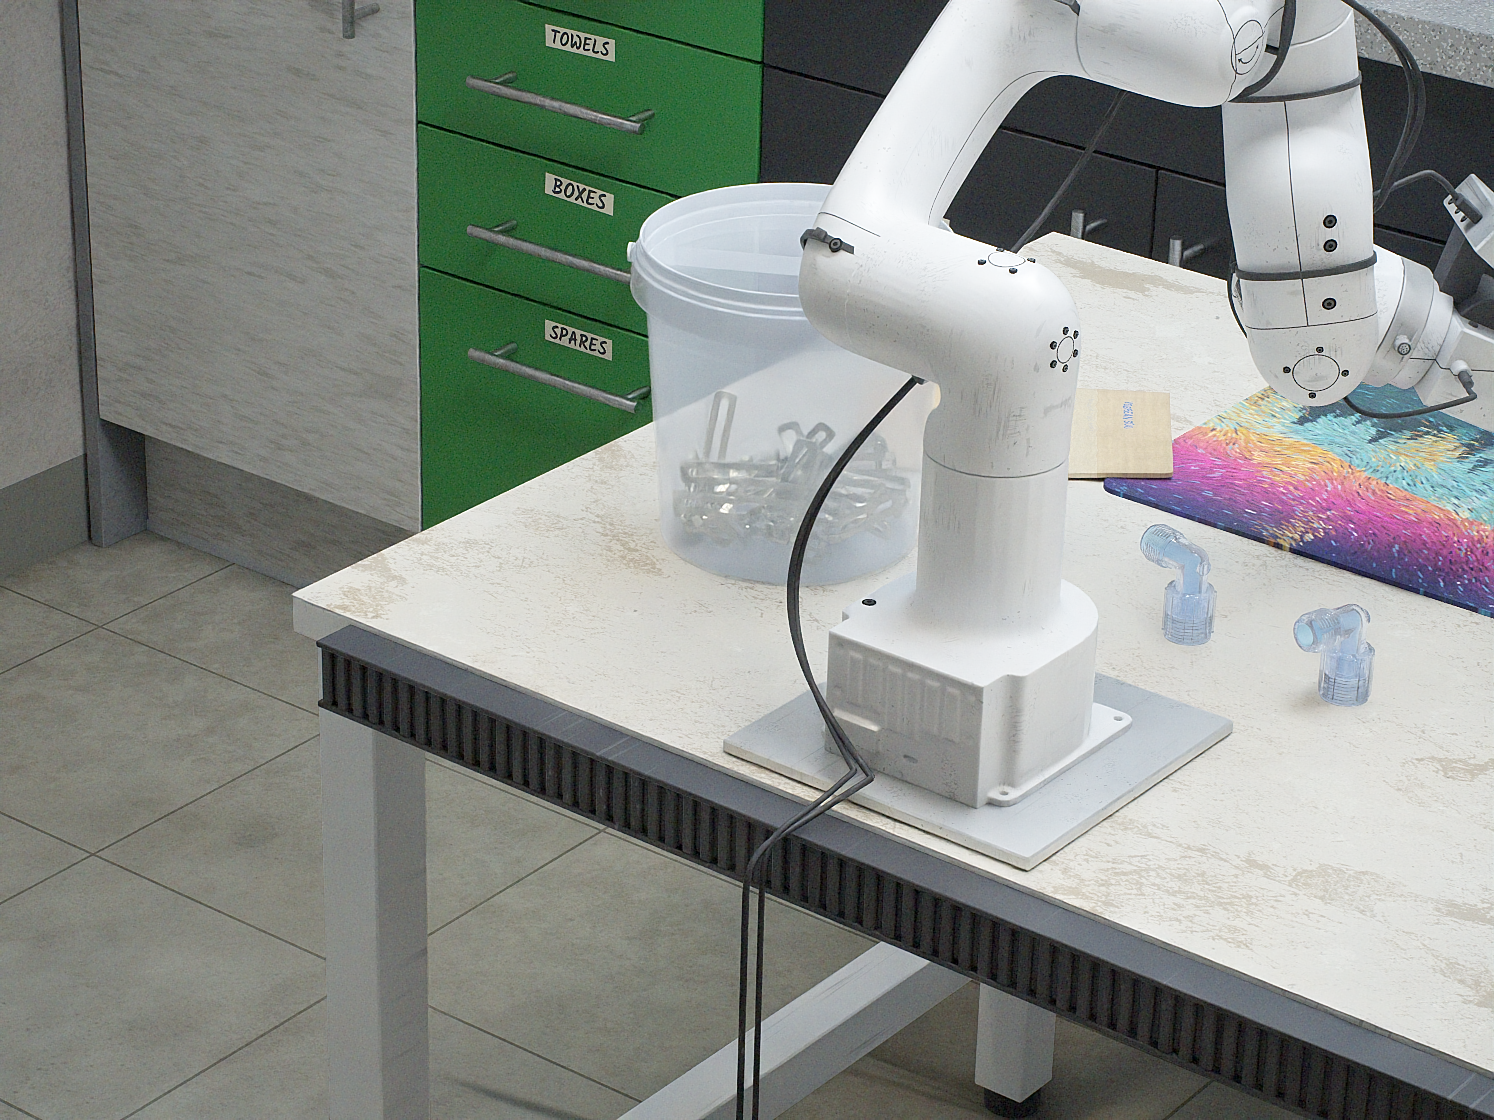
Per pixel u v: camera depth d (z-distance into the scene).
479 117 3.583
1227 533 2.452
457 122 3.602
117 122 3.890
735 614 2.331
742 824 2.122
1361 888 2.054
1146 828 2.107
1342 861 2.079
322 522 4.000
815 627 2.318
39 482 4.062
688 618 2.325
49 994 3.328
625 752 2.177
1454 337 2.281
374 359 3.776
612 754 2.175
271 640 3.942
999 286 2.049
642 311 3.539
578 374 3.615
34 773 3.679
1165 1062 3.272
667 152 3.456
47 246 3.975
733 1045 2.870
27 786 3.656
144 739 3.746
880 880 2.075
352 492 3.859
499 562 2.389
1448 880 2.064
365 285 3.749
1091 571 2.397
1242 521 2.460
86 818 3.604
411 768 2.392
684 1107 2.794
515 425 3.688
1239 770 2.169
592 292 3.569
